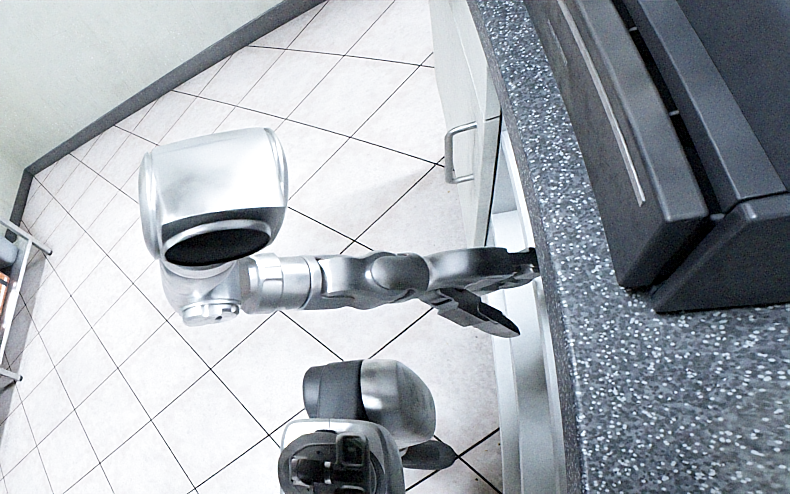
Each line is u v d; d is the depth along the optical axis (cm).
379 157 109.0
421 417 41.1
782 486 12.9
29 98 225.0
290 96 140.5
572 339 20.4
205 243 19.4
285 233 125.1
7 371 205.3
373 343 96.2
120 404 154.4
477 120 46.5
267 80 151.6
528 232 38.7
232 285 35.1
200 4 155.8
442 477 77.3
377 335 96.0
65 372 186.8
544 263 23.5
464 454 75.7
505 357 61.3
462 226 88.3
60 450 171.2
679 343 16.6
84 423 165.8
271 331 118.2
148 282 165.4
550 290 22.8
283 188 17.6
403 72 110.2
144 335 157.1
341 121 121.7
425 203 96.2
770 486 13.1
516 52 26.4
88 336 183.0
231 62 171.2
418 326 89.7
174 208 17.4
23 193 285.4
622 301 18.9
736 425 14.3
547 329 35.4
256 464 108.5
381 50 117.7
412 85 107.0
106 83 204.5
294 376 108.7
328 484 33.2
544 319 35.8
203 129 170.8
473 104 47.3
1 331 208.8
